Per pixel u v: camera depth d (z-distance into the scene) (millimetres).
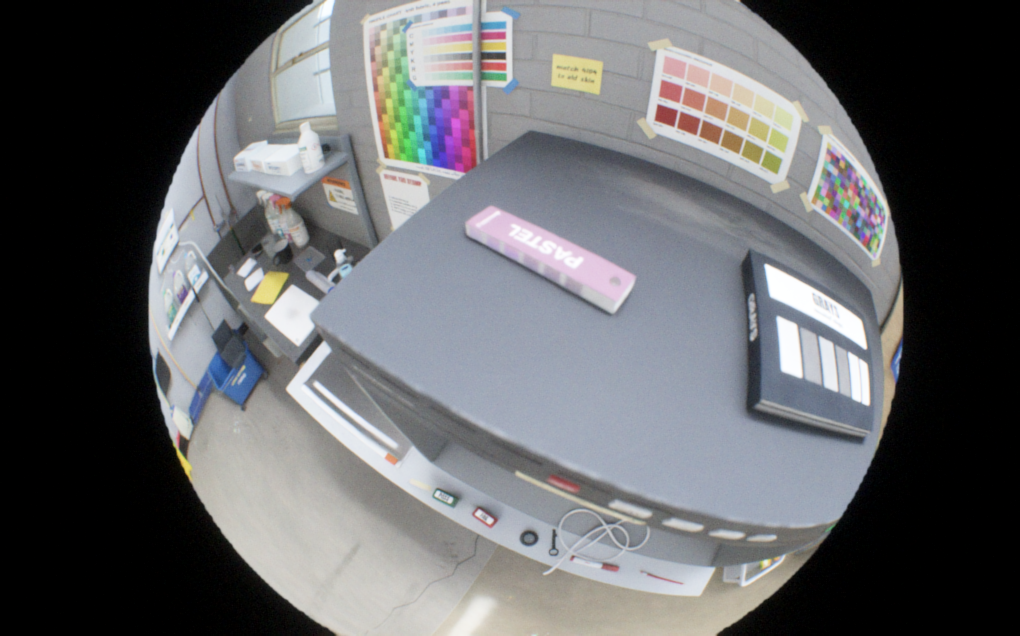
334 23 535
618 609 1103
